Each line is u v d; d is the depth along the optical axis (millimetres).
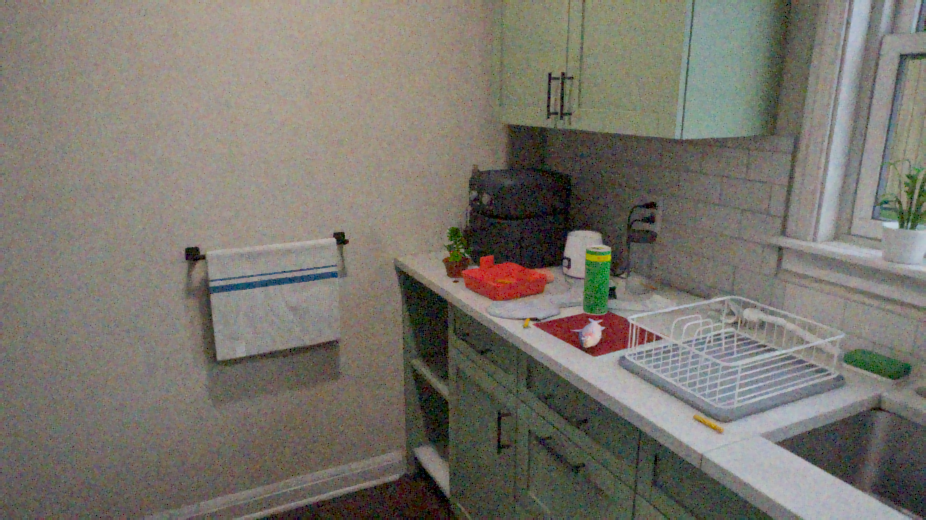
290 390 2252
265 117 1992
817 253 1468
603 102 1651
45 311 1853
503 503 1799
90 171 1818
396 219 2273
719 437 1100
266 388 2211
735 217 1699
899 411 1228
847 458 1257
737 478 991
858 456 1271
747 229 1669
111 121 1811
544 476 1590
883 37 1390
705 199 1783
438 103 2236
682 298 1828
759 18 1458
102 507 2062
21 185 1753
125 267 1919
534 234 2085
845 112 1440
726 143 1695
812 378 1317
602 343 1505
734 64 1459
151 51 1812
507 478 1757
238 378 2158
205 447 2165
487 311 1715
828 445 1220
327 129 2087
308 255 2082
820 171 1469
